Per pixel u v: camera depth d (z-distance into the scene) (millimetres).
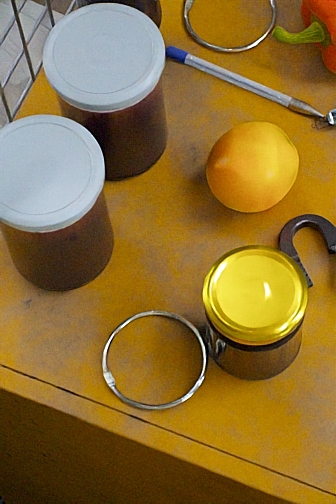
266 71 961
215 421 840
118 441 857
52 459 1004
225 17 985
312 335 864
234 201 871
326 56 939
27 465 1071
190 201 915
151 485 940
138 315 873
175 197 917
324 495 814
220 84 958
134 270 892
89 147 799
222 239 900
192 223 907
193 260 894
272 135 862
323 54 943
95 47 835
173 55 964
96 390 854
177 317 871
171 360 861
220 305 780
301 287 781
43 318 880
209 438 835
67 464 998
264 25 980
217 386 851
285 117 942
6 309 884
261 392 848
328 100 947
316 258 889
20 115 955
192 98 954
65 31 841
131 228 907
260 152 854
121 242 903
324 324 867
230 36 977
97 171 791
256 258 793
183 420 842
